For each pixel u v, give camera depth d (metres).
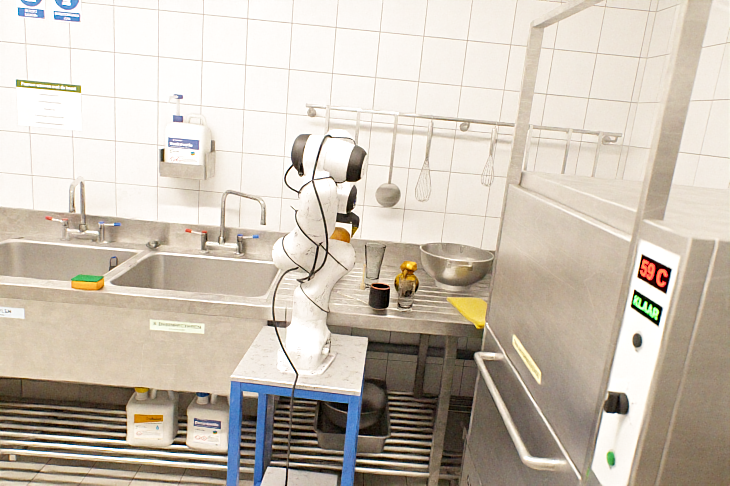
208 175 2.518
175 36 2.494
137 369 2.073
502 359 1.485
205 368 2.073
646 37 2.503
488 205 2.680
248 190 2.658
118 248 2.574
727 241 0.720
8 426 2.335
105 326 2.032
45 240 2.592
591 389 0.960
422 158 2.626
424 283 2.480
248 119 2.580
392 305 2.151
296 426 2.459
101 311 2.019
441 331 2.025
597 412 0.922
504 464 1.390
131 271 2.328
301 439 2.358
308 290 1.684
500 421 1.454
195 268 2.592
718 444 0.789
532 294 1.301
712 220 0.892
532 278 1.311
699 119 2.095
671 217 0.881
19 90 2.543
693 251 0.722
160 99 2.557
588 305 1.000
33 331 2.036
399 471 2.207
